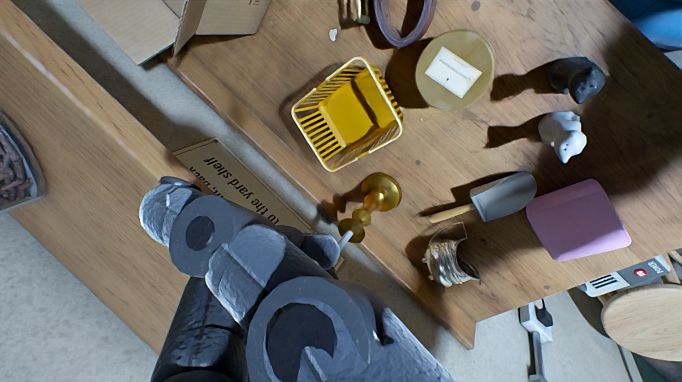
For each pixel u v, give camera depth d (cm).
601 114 41.2
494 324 74.4
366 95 54.0
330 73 55.4
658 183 42.0
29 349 29.3
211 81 65.8
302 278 5.1
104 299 33.1
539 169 47.6
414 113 52.1
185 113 58.8
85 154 19.7
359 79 53.2
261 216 7.8
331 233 61.6
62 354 30.3
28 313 30.7
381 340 5.1
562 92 39.1
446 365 57.8
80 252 29.3
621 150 42.1
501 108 46.1
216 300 7.1
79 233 27.0
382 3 43.8
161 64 63.2
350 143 60.2
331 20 51.0
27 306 30.9
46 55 18.1
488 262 59.1
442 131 51.5
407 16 45.9
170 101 58.5
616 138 41.7
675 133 38.9
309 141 54.6
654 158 40.9
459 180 54.1
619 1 82.1
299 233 11.4
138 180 18.3
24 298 31.2
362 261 61.8
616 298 91.8
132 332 34.4
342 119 58.3
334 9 50.0
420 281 65.0
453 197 56.1
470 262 60.9
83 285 34.5
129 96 53.8
